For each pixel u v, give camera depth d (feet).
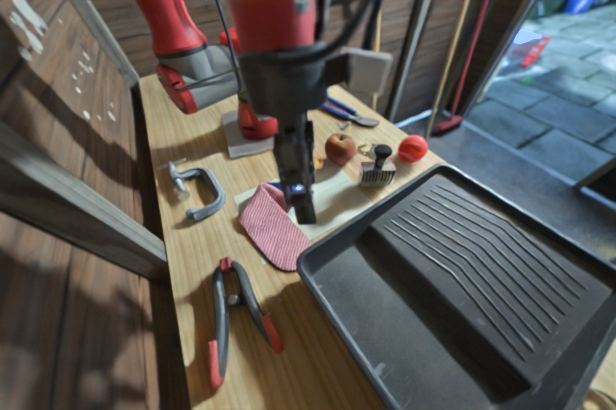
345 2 3.388
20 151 0.644
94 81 1.800
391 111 5.649
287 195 0.609
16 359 0.542
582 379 0.686
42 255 0.721
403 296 1.039
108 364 0.768
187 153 1.759
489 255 1.014
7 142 0.617
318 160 1.506
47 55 1.286
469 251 1.039
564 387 0.698
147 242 1.104
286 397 0.841
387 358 0.896
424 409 0.800
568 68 8.467
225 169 1.629
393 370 0.872
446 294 0.958
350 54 0.538
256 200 1.349
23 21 1.212
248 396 0.846
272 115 0.582
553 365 0.789
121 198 1.348
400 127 6.505
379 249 1.150
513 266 0.977
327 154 1.517
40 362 0.585
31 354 0.575
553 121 6.432
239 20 0.494
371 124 1.858
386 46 4.328
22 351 0.560
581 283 0.906
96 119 1.503
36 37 1.306
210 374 0.833
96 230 0.867
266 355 0.924
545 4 12.122
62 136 1.086
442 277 0.997
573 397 0.661
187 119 2.066
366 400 0.828
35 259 0.694
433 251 1.064
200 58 1.176
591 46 9.686
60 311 0.695
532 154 5.610
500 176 5.185
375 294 1.048
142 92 2.436
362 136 1.816
